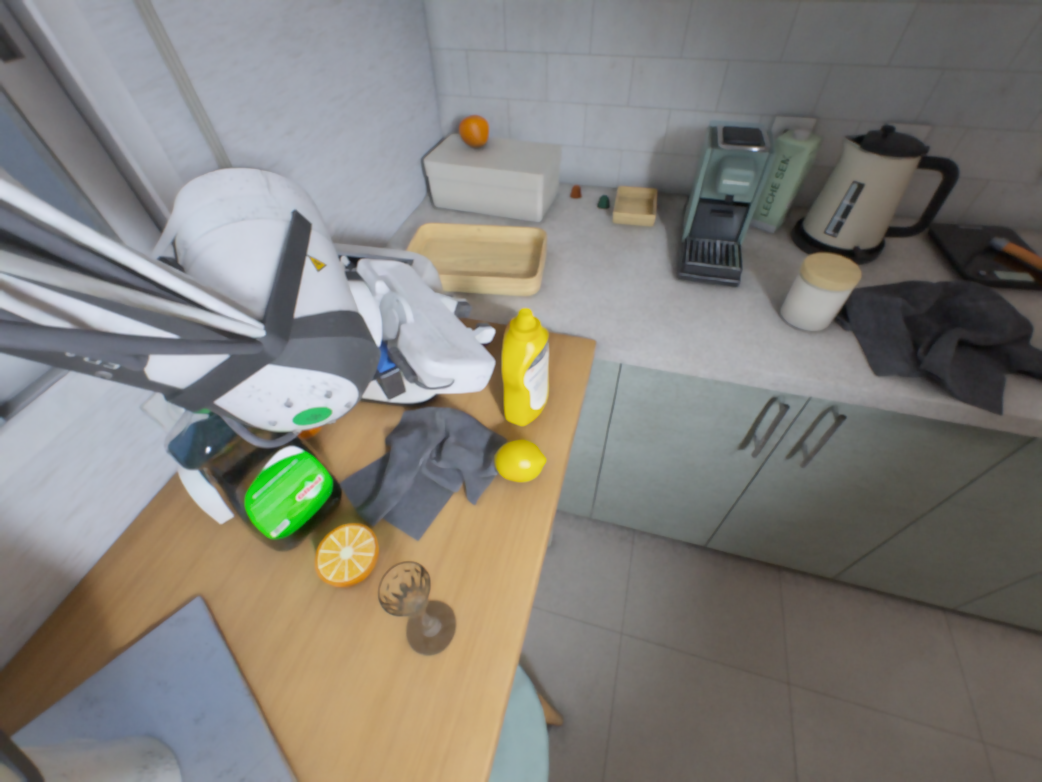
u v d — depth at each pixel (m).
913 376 0.762
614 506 1.356
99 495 0.572
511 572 0.555
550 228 1.113
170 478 0.659
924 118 0.952
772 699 1.211
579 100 1.107
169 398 0.232
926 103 0.934
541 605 1.383
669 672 1.259
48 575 0.534
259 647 0.510
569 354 0.797
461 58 1.112
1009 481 0.859
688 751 1.146
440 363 0.413
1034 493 0.864
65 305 0.171
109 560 0.581
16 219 0.143
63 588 0.552
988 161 0.974
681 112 1.066
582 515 1.457
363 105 0.922
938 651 1.271
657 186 1.204
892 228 0.947
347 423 0.713
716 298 0.916
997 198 1.017
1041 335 0.818
